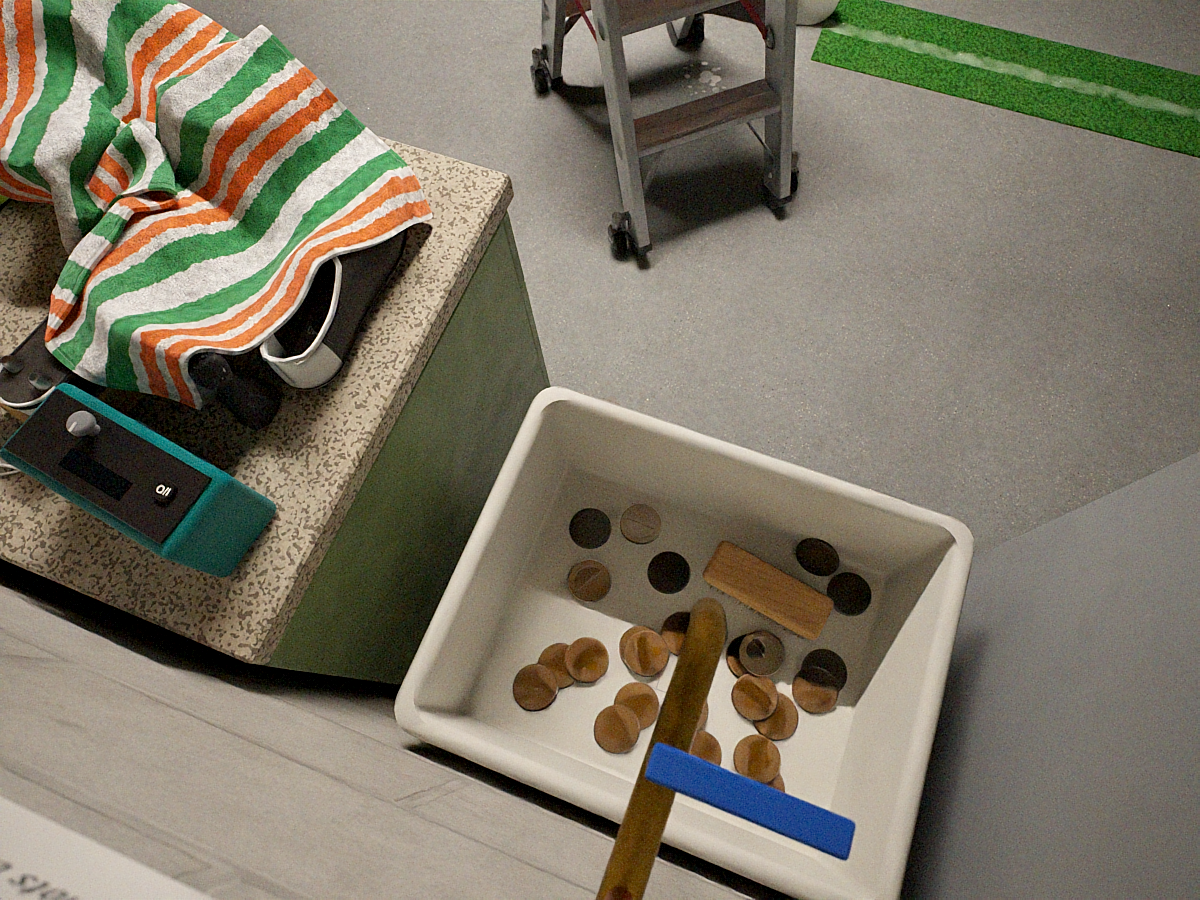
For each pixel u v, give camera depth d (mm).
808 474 765
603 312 1809
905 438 1671
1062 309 1779
